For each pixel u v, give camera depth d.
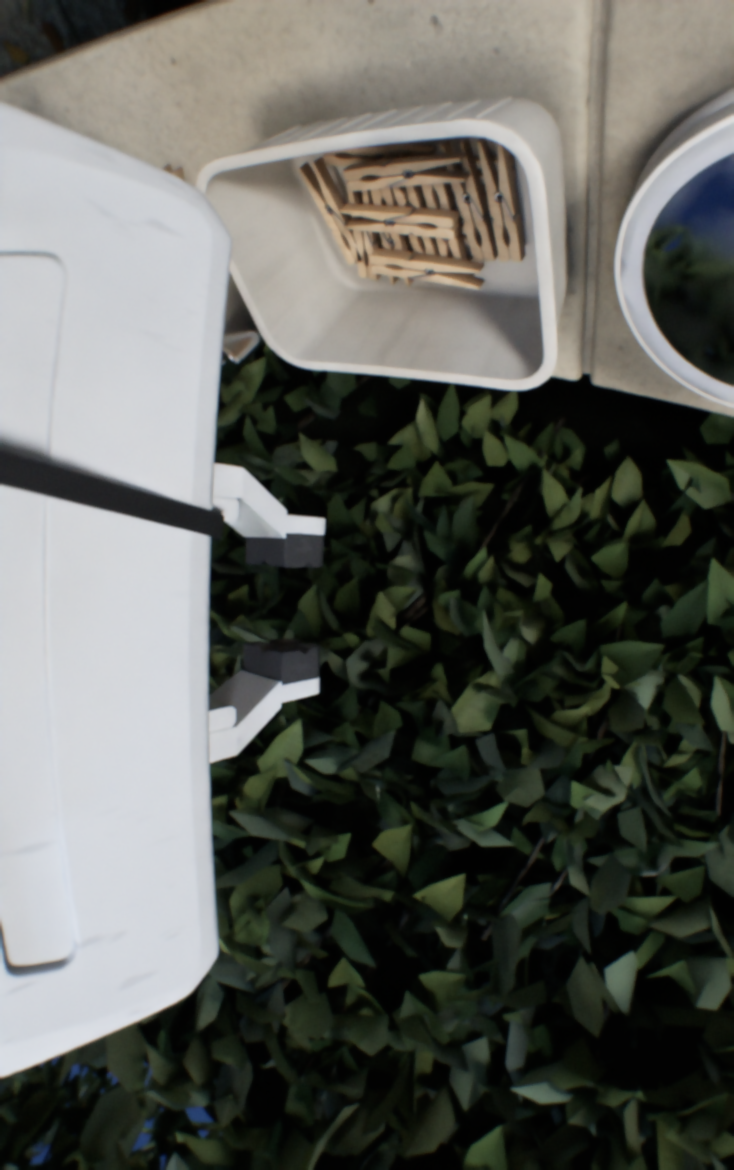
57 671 0.099
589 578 0.628
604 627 0.528
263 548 0.160
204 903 0.130
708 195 0.192
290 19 0.238
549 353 0.274
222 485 0.134
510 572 0.635
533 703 0.611
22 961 0.095
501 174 0.253
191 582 0.121
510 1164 0.326
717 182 0.186
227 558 0.806
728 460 0.571
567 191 0.267
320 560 0.166
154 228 0.102
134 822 0.113
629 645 0.454
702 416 0.760
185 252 0.109
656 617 0.563
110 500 0.100
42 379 0.092
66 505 0.097
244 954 0.401
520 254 0.292
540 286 0.243
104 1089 0.760
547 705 0.606
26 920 0.096
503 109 0.212
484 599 0.512
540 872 0.522
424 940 0.512
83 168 0.084
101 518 0.103
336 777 0.655
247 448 0.785
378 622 0.563
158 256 0.104
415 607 0.648
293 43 0.249
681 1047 0.412
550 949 0.483
